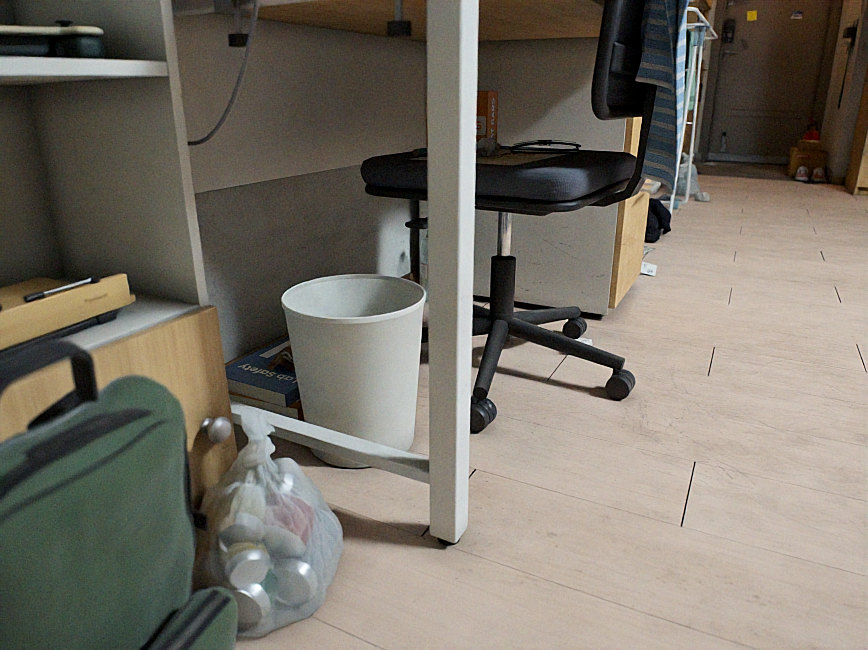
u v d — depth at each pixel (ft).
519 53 4.932
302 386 3.171
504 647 2.171
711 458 3.311
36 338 2.054
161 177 2.361
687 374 4.322
